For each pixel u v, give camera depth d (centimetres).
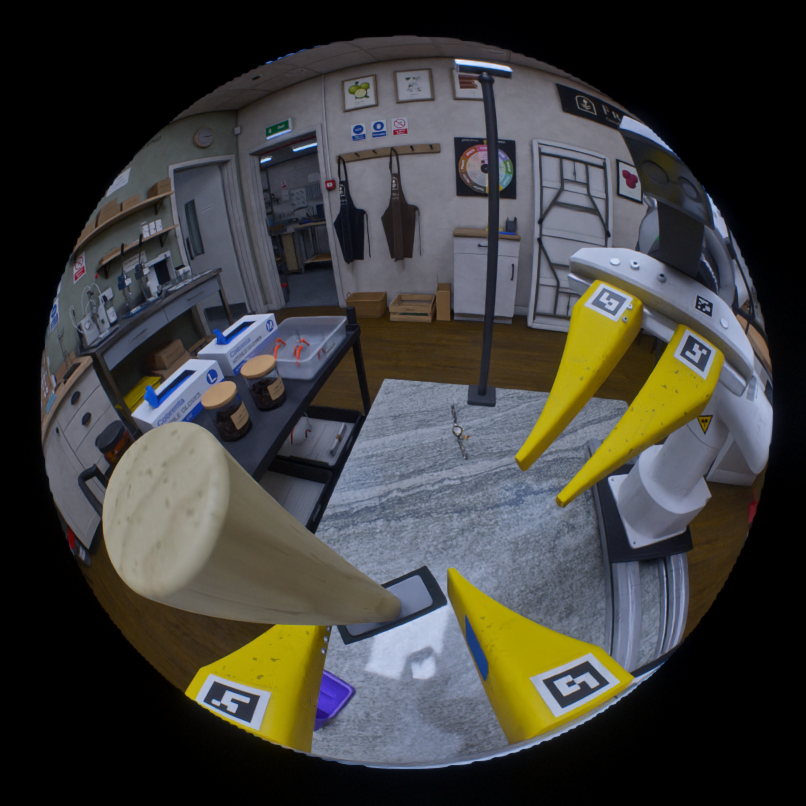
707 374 7.4
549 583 32.8
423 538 40.6
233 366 68.1
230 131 185.9
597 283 11.9
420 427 58.6
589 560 34.1
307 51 68.8
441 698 22.3
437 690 23.3
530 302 248.6
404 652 27.8
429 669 25.7
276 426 53.5
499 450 52.5
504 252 223.1
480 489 46.5
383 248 275.4
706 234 7.1
